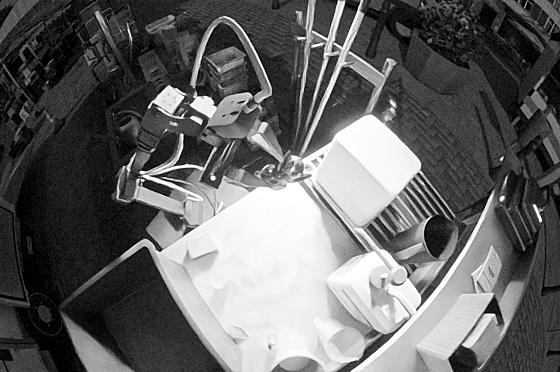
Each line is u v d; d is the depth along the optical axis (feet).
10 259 1.829
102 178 5.311
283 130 5.838
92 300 1.339
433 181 5.357
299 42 2.835
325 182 2.133
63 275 3.983
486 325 0.423
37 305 2.364
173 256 2.053
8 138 7.192
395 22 8.148
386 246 2.101
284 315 1.853
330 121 6.079
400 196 2.328
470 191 5.260
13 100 6.046
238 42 8.018
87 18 4.846
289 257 2.081
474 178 5.455
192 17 10.006
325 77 6.927
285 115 6.140
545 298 3.041
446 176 5.438
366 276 1.312
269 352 1.694
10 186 3.454
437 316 0.697
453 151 5.843
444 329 0.605
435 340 0.586
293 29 2.590
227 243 2.127
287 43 7.958
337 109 6.282
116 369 1.155
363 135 1.627
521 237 0.709
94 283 1.214
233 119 0.664
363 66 2.118
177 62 7.371
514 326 3.097
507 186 0.869
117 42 6.214
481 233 0.845
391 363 0.628
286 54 7.530
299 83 6.750
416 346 0.648
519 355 2.297
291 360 1.646
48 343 1.900
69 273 4.047
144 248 1.383
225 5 10.670
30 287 2.438
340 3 1.663
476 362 0.379
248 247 2.116
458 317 0.598
